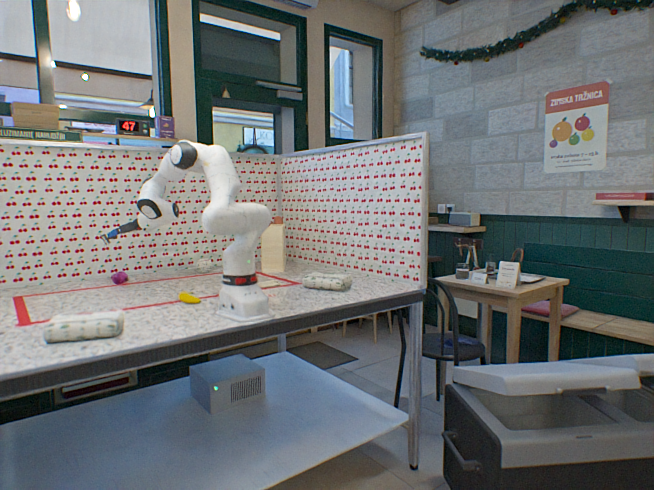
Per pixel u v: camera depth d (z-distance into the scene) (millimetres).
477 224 3668
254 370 2217
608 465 1505
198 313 1547
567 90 3105
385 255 2125
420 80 4153
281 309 1591
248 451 1779
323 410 2114
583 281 3074
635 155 2811
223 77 3341
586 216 3072
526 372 1563
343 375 3094
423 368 3206
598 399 1742
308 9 3689
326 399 2228
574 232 3141
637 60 2765
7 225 1999
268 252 2367
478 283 2531
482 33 3605
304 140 3839
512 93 3434
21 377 1022
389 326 4002
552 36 3165
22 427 1982
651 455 1518
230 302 1494
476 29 3646
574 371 1532
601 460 1500
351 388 2353
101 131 2749
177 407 2158
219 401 2101
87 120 2825
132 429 1956
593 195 3026
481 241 3731
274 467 1672
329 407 2143
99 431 1942
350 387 2365
